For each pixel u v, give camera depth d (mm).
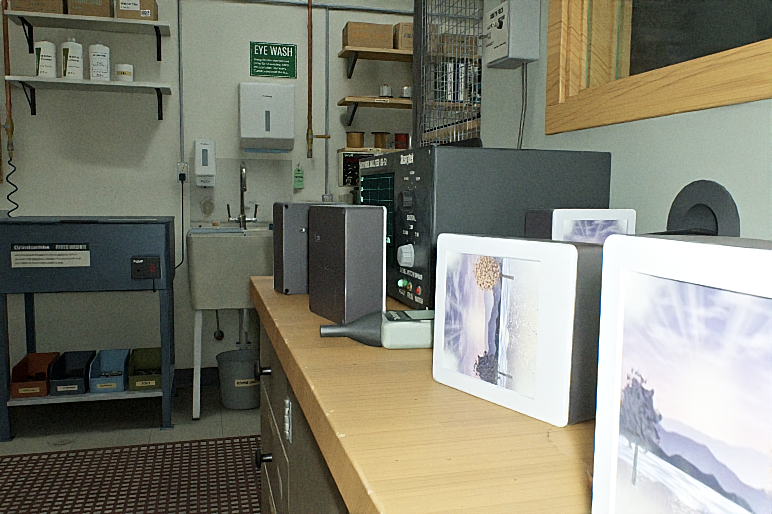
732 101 713
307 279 1044
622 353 249
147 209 3492
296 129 3658
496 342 502
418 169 841
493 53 1185
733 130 730
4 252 2734
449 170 803
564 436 436
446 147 799
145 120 3447
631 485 244
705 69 750
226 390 3264
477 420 465
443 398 515
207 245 3009
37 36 3277
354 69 3712
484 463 391
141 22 3195
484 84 1373
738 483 193
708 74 746
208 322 3632
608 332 252
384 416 472
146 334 3551
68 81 3108
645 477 236
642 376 237
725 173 743
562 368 447
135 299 3519
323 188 3730
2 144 3281
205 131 3532
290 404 808
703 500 207
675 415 220
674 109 801
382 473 375
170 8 3427
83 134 3375
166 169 3498
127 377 3109
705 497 206
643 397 237
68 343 3451
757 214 700
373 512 344
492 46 1188
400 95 3646
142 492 2341
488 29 1203
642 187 884
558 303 449
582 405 456
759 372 185
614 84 960
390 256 964
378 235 790
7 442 2796
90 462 2595
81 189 3397
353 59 3547
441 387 544
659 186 851
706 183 766
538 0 1136
